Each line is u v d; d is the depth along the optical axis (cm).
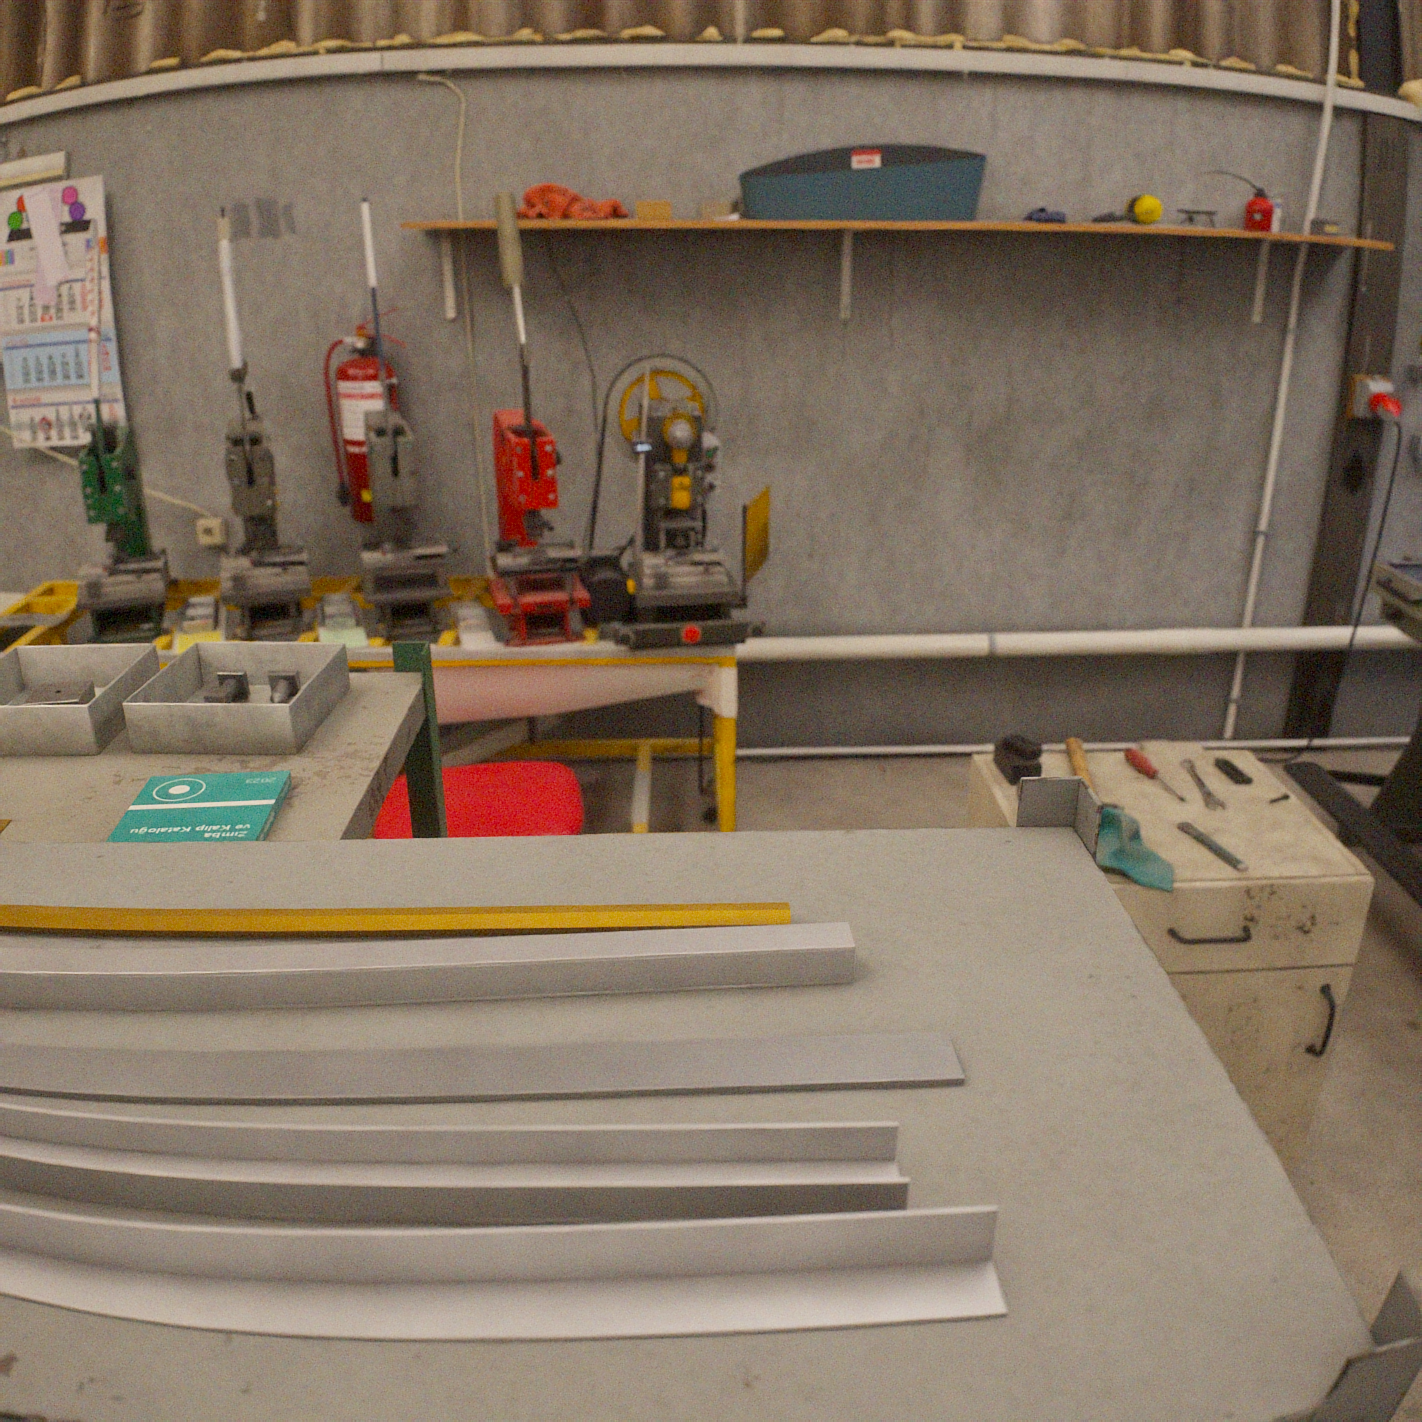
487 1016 53.6
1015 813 221.7
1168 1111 48.0
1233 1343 37.1
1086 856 66.9
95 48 333.0
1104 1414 34.9
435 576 329.0
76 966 53.0
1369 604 416.1
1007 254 368.3
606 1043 51.3
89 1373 34.3
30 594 351.4
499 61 338.4
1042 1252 41.4
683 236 362.2
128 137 342.1
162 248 355.4
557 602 306.7
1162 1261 40.8
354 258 360.0
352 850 67.2
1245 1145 46.0
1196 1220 42.5
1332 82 345.1
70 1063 49.1
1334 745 435.7
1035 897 63.0
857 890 63.5
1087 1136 46.7
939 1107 48.3
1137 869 202.8
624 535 394.9
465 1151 44.8
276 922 58.7
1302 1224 41.9
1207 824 218.1
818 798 397.5
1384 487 400.7
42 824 88.3
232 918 58.7
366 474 365.5
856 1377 36.7
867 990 55.5
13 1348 34.5
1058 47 346.8
